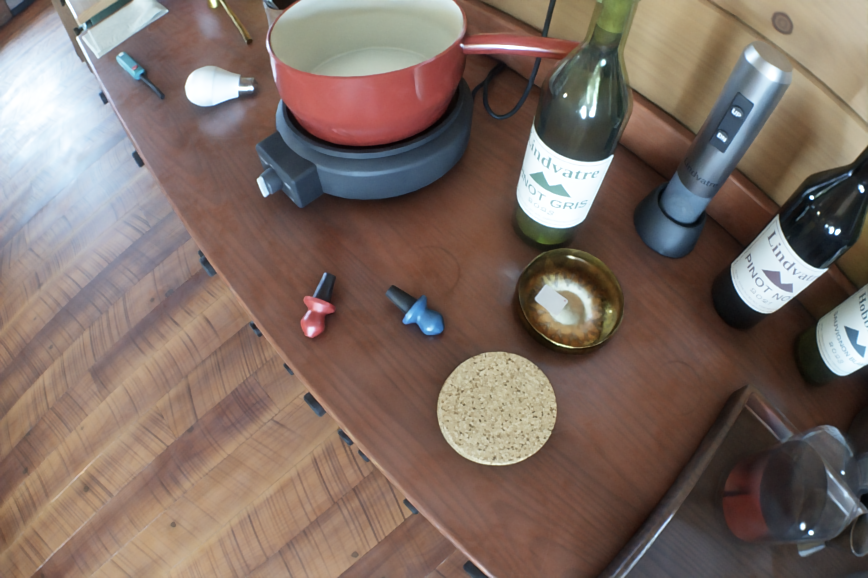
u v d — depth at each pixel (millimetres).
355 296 471
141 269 1457
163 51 665
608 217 525
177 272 1457
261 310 461
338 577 1089
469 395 408
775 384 442
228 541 1106
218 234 498
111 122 1795
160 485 1154
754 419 416
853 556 339
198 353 1340
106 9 809
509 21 574
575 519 384
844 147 344
